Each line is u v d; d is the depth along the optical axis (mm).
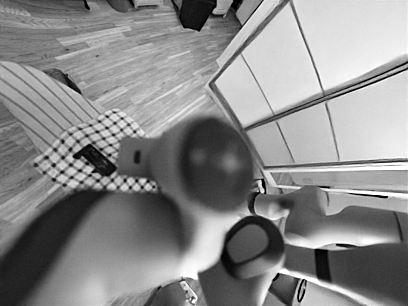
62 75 728
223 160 69
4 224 631
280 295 1681
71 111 297
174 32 1410
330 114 996
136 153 166
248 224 189
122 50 1071
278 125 1418
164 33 1332
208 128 67
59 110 281
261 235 171
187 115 1464
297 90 1061
